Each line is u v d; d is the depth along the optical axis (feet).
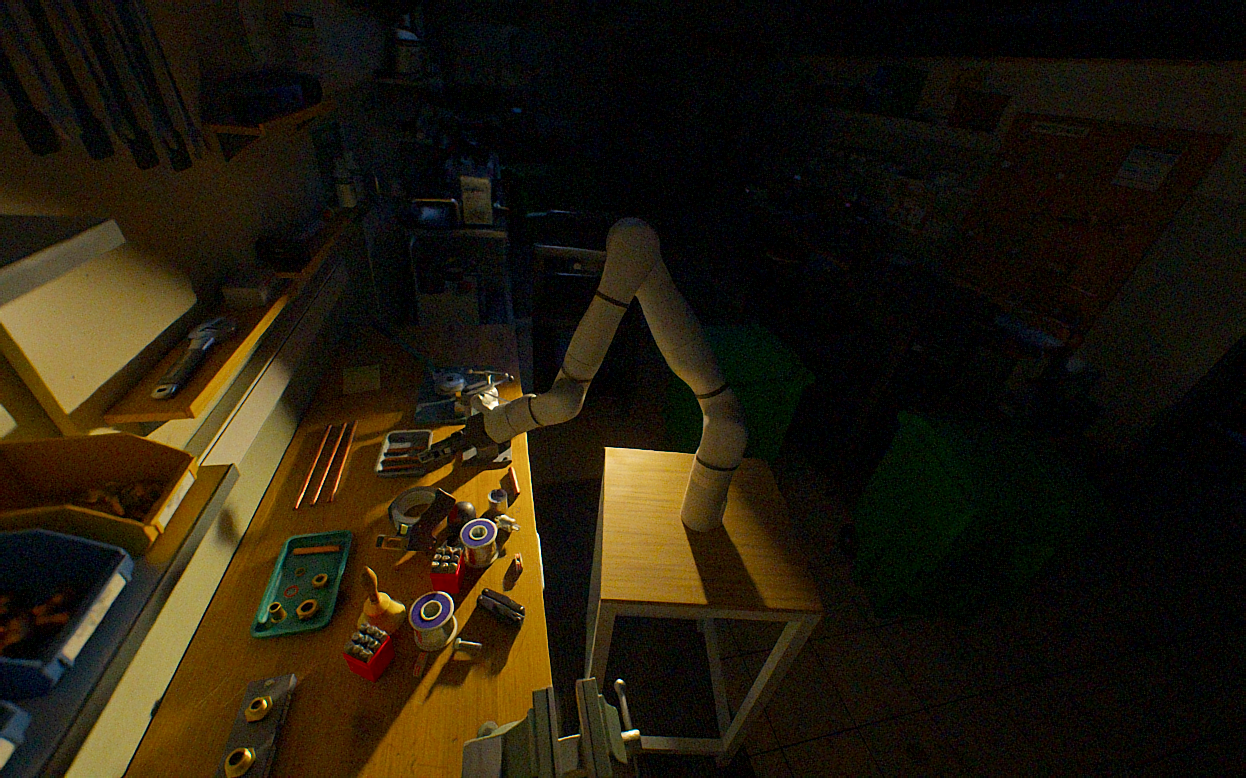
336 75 5.841
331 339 5.230
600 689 3.833
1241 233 6.280
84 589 1.537
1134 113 7.266
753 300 15.513
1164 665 6.334
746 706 4.147
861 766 5.013
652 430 9.337
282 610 2.833
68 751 1.238
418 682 2.656
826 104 12.859
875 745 5.189
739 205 14.567
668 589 3.209
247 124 3.022
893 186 11.668
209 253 2.910
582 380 2.964
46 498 1.800
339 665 2.685
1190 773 5.287
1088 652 6.374
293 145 4.227
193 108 2.820
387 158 8.404
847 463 7.666
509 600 3.048
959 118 9.185
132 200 2.309
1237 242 6.318
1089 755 5.331
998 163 9.142
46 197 1.865
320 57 5.271
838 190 13.379
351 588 3.065
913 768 5.047
